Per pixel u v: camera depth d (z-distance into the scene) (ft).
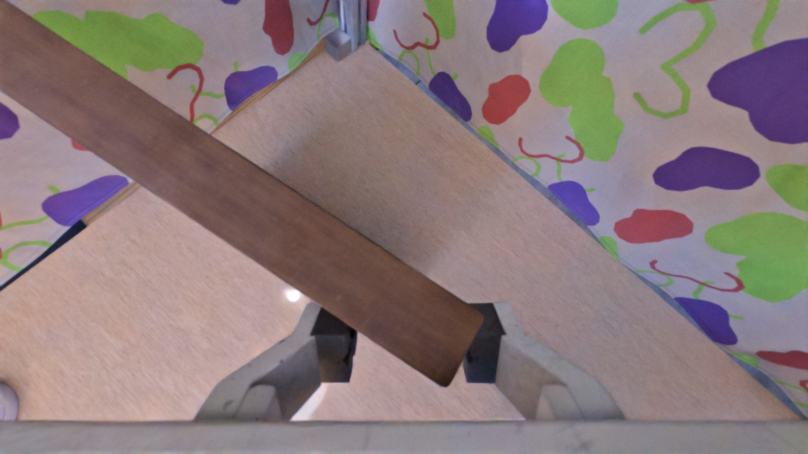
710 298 1.361
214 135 1.434
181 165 0.262
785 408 1.448
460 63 1.374
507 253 1.468
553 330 1.404
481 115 1.503
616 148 1.170
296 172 1.439
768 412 1.433
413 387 1.275
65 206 1.194
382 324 0.250
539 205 1.551
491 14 1.121
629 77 0.961
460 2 1.170
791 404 3.976
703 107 0.896
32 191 1.069
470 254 1.444
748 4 0.699
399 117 1.576
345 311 0.249
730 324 1.363
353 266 0.259
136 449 0.166
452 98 1.568
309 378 0.290
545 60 1.100
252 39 1.278
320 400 1.222
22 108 0.884
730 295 1.280
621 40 0.908
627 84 0.979
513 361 0.276
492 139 1.579
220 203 0.258
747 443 0.166
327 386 1.237
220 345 1.227
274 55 1.416
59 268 1.224
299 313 1.291
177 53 1.097
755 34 0.728
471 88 1.434
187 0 1.009
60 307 1.192
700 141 0.958
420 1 1.303
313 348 0.287
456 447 0.165
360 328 0.248
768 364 1.392
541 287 1.447
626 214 1.337
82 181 1.173
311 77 1.571
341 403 1.228
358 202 1.440
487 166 1.569
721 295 1.310
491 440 0.169
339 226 0.266
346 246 0.262
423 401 1.266
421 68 1.582
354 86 1.589
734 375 1.457
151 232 1.298
